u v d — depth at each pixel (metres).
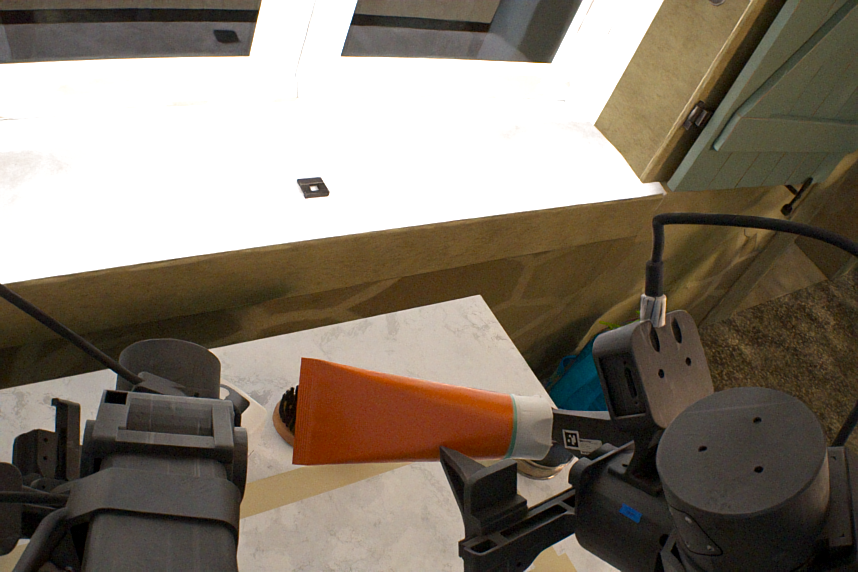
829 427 2.391
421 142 1.257
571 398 1.833
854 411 0.272
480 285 1.462
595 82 1.497
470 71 1.343
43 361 0.976
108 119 0.989
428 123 1.308
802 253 3.249
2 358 0.927
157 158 0.999
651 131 1.419
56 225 0.856
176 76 1.030
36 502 0.278
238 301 1.025
